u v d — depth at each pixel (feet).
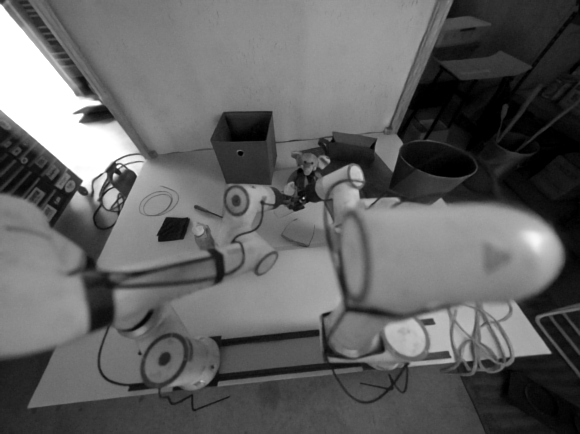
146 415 4.418
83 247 6.946
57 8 2.805
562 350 4.639
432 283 0.658
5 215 0.918
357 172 2.050
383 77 3.802
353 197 1.996
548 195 6.460
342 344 1.559
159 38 3.127
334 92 3.951
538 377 4.404
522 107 5.941
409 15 3.144
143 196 3.915
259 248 1.675
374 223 0.700
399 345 1.671
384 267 0.652
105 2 2.785
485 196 7.216
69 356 2.463
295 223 3.366
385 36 3.325
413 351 1.644
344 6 3.018
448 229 0.670
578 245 5.612
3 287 0.717
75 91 13.843
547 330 4.863
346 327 1.300
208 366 2.113
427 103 10.437
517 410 4.143
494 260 0.637
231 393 4.540
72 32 2.999
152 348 1.759
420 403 4.282
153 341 1.789
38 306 0.744
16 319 0.707
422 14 3.146
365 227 0.692
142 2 2.826
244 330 2.509
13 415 4.560
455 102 10.792
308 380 4.591
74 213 7.846
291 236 3.229
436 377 4.504
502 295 0.677
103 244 6.969
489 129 9.102
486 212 0.709
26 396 4.735
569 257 5.841
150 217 3.611
